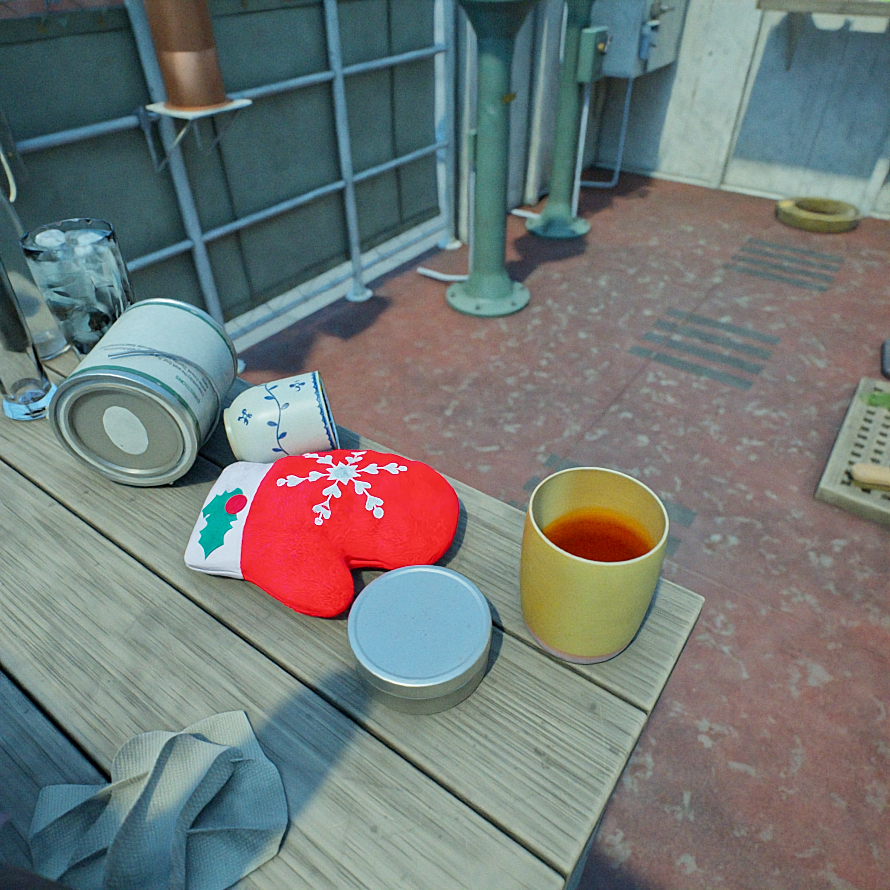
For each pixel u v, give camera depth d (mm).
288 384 526
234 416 518
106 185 1629
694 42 3230
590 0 2452
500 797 349
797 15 2792
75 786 354
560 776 357
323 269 2337
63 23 1413
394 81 2292
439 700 377
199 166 1811
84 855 312
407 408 1949
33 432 600
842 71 2954
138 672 408
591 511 425
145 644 424
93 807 334
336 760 365
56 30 1407
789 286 2561
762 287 2556
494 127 2070
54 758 367
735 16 3079
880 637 1323
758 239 2929
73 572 471
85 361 492
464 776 358
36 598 453
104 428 502
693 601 447
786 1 2642
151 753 355
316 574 427
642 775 1116
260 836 326
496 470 1729
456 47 2463
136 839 313
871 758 1135
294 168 2077
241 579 465
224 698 394
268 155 1980
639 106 3532
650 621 435
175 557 481
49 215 1546
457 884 318
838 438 1758
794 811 1069
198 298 1961
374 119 2304
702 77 3288
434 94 2506
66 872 305
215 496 483
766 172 3342
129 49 1548
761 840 1036
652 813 1068
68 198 1568
